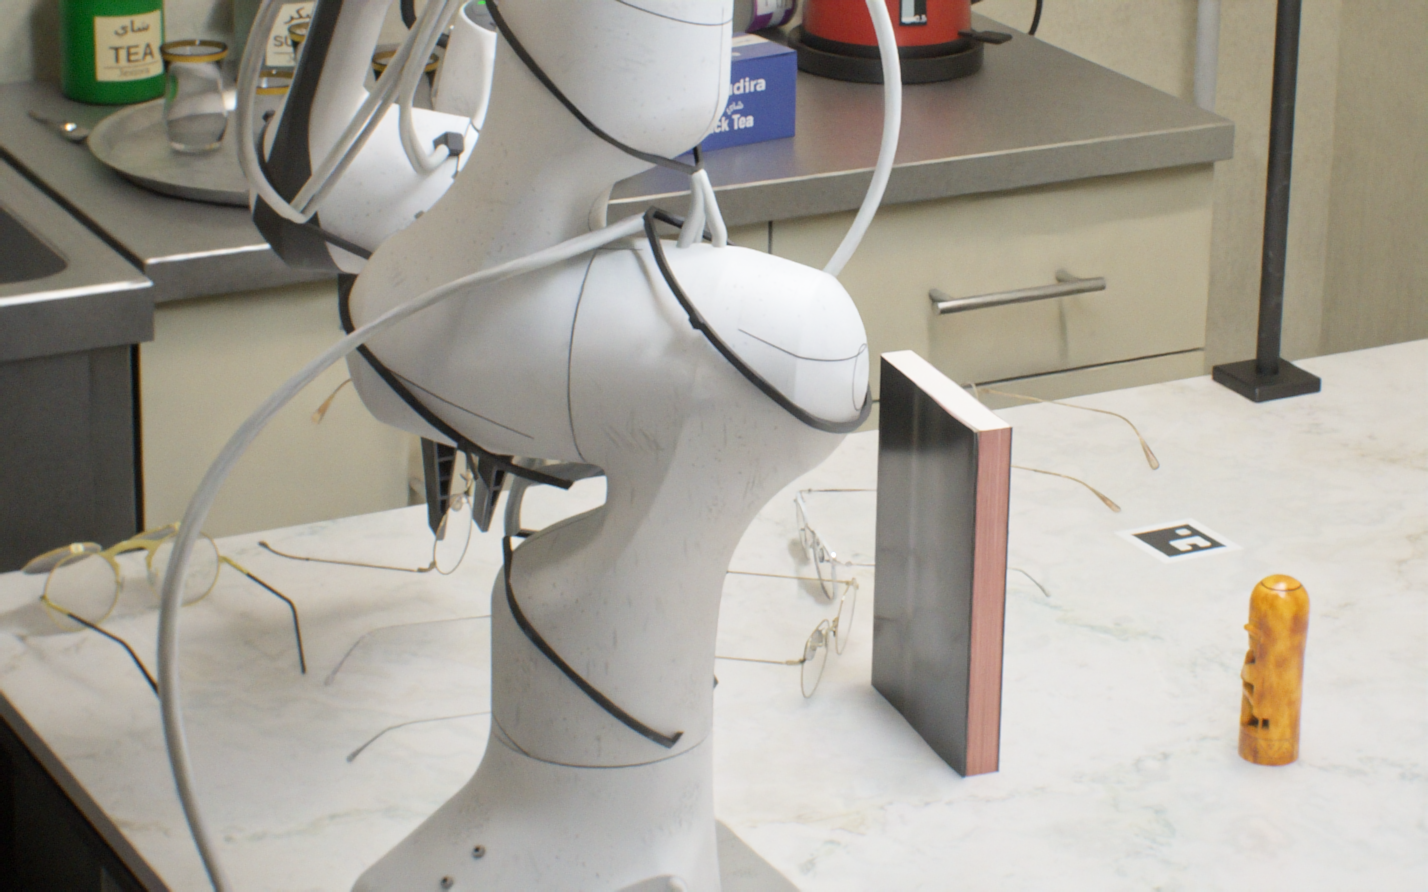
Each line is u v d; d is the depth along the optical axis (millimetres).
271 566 2514
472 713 2301
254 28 1896
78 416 2900
